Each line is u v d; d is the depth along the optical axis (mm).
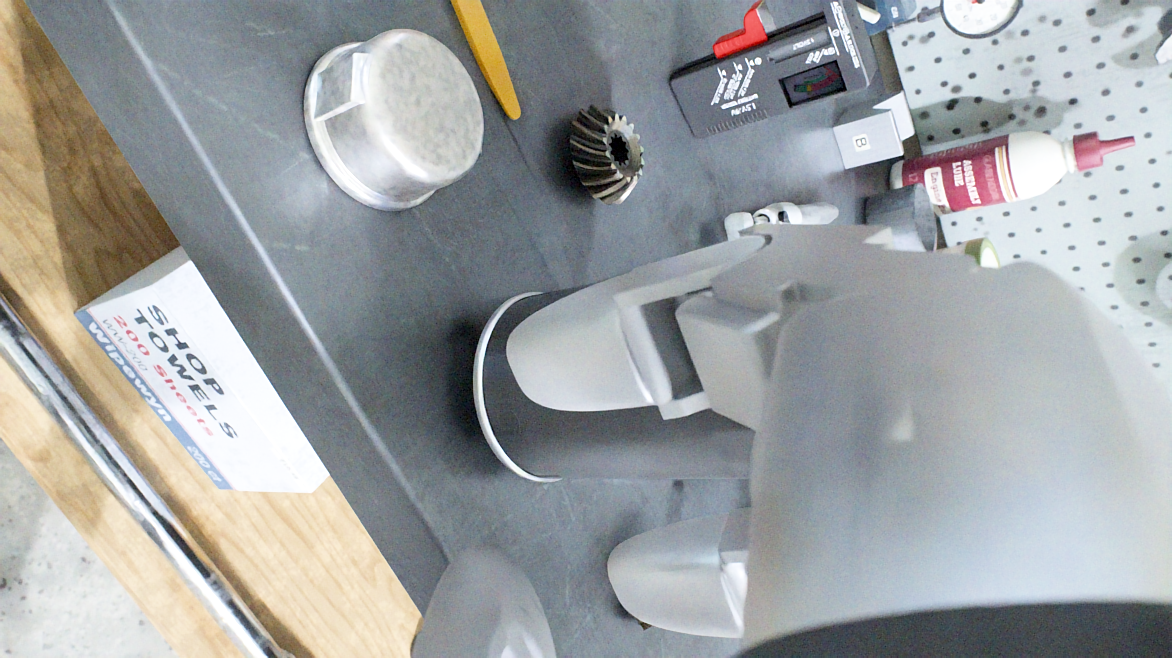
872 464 64
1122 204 765
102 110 259
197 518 916
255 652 910
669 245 453
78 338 843
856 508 62
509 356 160
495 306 337
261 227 257
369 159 269
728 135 530
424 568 314
